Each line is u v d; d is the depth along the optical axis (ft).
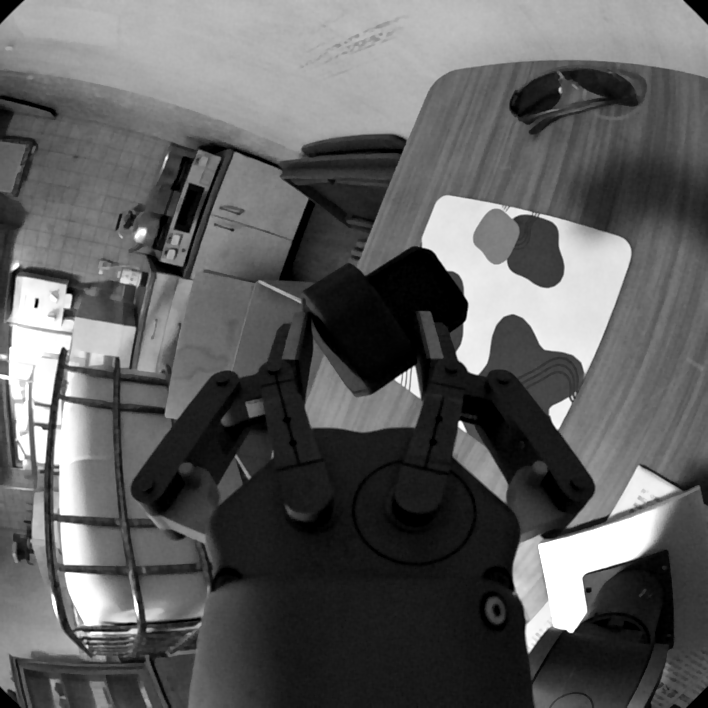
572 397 0.946
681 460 0.664
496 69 1.240
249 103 3.115
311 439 0.331
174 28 1.611
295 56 1.919
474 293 1.261
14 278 5.231
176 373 2.836
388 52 1.602
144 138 5.819
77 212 5.656
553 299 1.028
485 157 1.278
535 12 0.838
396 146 3.007
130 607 2.219
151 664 4.858
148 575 2.471
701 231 0.655
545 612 0.847
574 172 0.987
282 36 1.663
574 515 0.293
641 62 0.757
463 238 1.322
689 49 0.493
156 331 6.034
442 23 1.172
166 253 5.579
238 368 3.107
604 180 0.903
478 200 1.293
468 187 1.334
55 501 6.782
